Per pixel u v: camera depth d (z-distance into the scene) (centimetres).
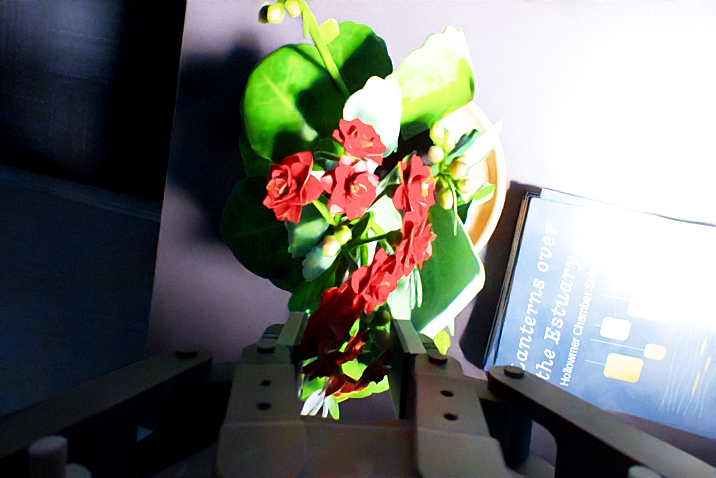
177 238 39.0
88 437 7.5
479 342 35.9
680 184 31.6
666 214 32.1
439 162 13.3
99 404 7.9
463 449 6.0
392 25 33.2
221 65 35.9
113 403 7.9
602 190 32.5
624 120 31.6
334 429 7.8
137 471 9.0
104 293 73.9
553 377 32.4
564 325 31.7
